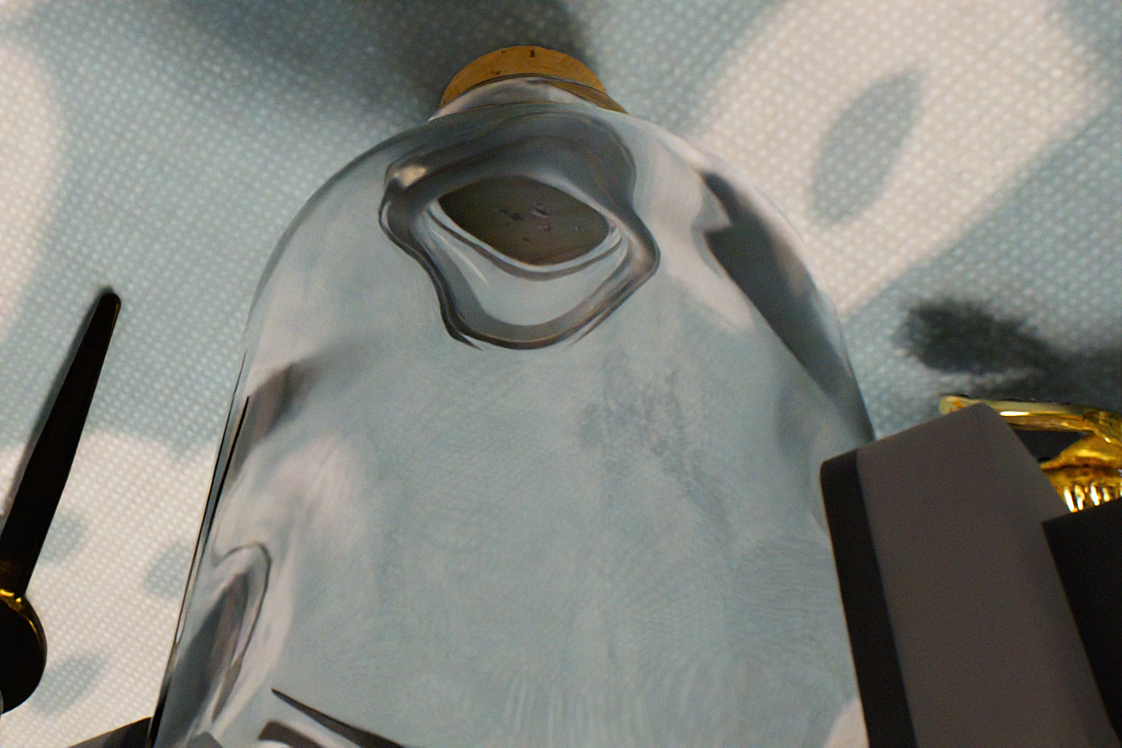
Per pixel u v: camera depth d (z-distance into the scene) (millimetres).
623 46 135
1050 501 66
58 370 170
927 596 58
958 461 62
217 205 154
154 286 161
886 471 64
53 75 150
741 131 136
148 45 146
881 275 140
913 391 145
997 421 66
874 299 142
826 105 133
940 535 60
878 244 139
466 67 139
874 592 60
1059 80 127
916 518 61
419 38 139
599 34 135
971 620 56
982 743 52
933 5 127
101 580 185
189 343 163
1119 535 59
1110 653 56
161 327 163
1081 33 125
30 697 199
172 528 178
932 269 139
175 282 160
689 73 135
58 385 171
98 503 179
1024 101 129
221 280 158
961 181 134
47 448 174
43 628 191
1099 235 133
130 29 146
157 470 174
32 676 194
